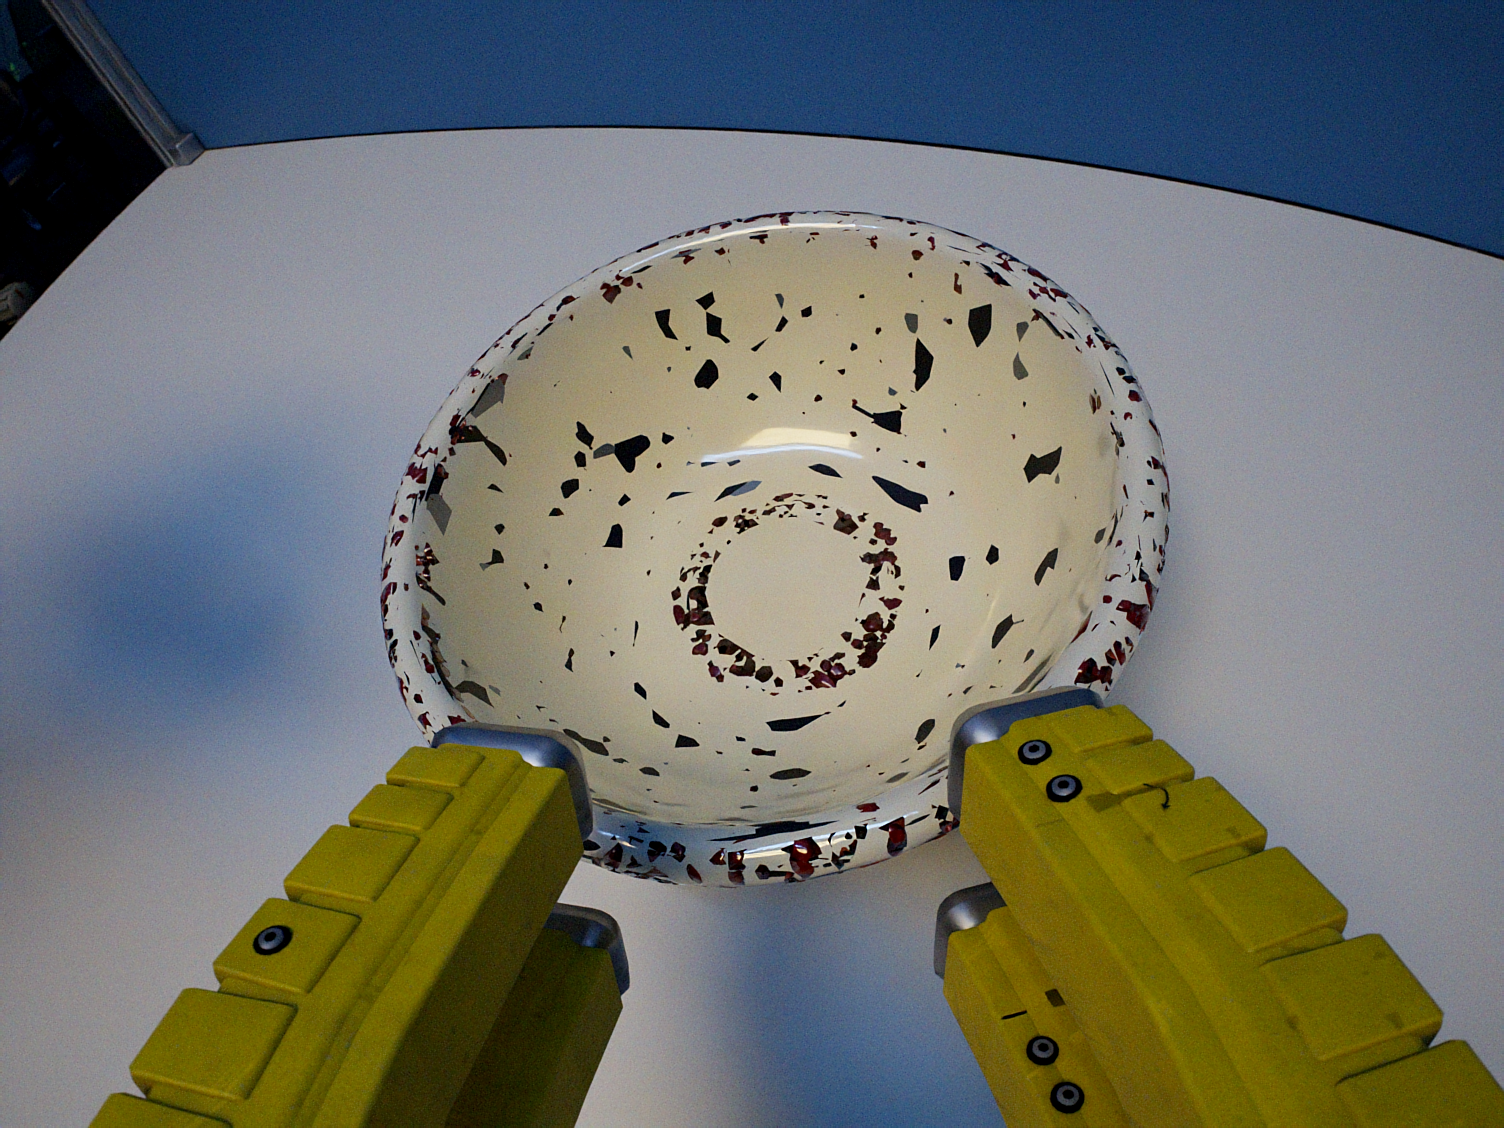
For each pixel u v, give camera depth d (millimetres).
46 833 223
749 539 211
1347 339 199
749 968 159
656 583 212
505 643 182
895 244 183
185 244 424
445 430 185
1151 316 220
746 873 119
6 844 225
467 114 380
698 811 150
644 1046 156
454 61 351
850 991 152
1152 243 235
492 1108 79
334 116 424
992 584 182
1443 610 156
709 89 309
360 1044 56
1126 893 64
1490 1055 110
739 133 320
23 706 257
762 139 313
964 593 187
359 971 62
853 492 212
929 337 194
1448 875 129
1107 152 253
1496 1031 111
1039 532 172
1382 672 154
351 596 239
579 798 94
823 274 199
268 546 261
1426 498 170
